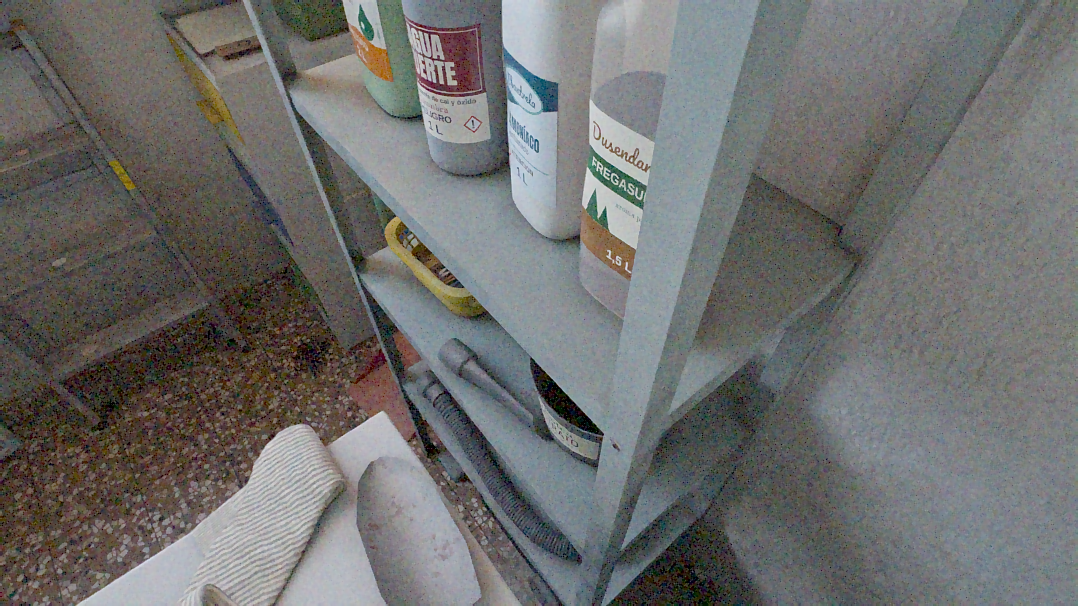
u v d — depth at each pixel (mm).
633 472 407
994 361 465
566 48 359
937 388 520
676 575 1265
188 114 1317
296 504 477
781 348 611
